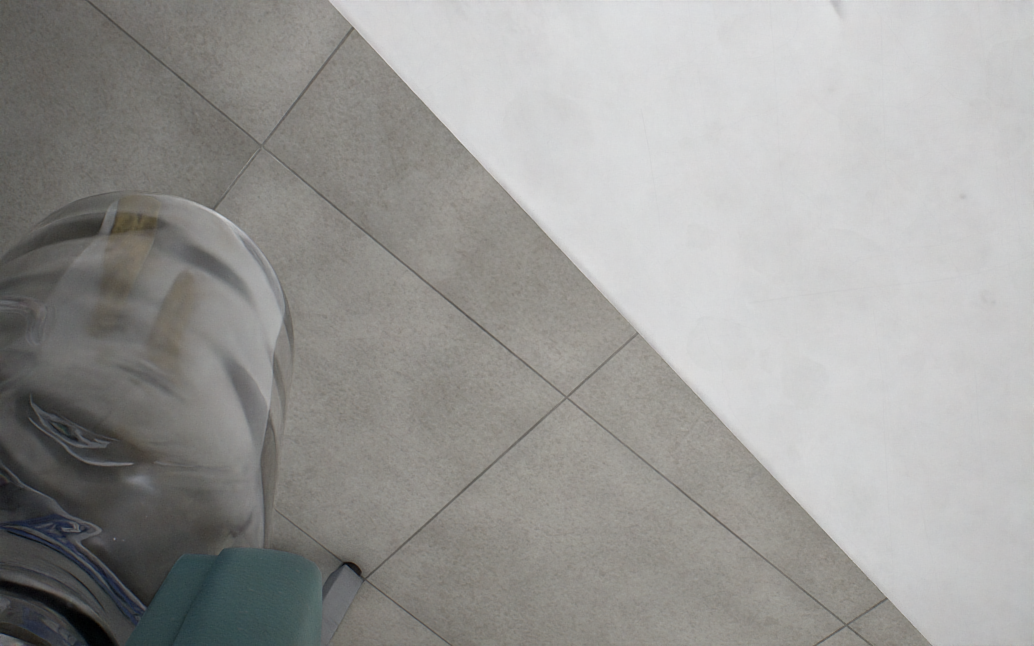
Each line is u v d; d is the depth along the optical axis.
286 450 1.636
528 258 1.430
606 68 0.464
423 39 0.474
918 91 0.443
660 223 0.487
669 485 1.529
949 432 0.502
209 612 0.090
